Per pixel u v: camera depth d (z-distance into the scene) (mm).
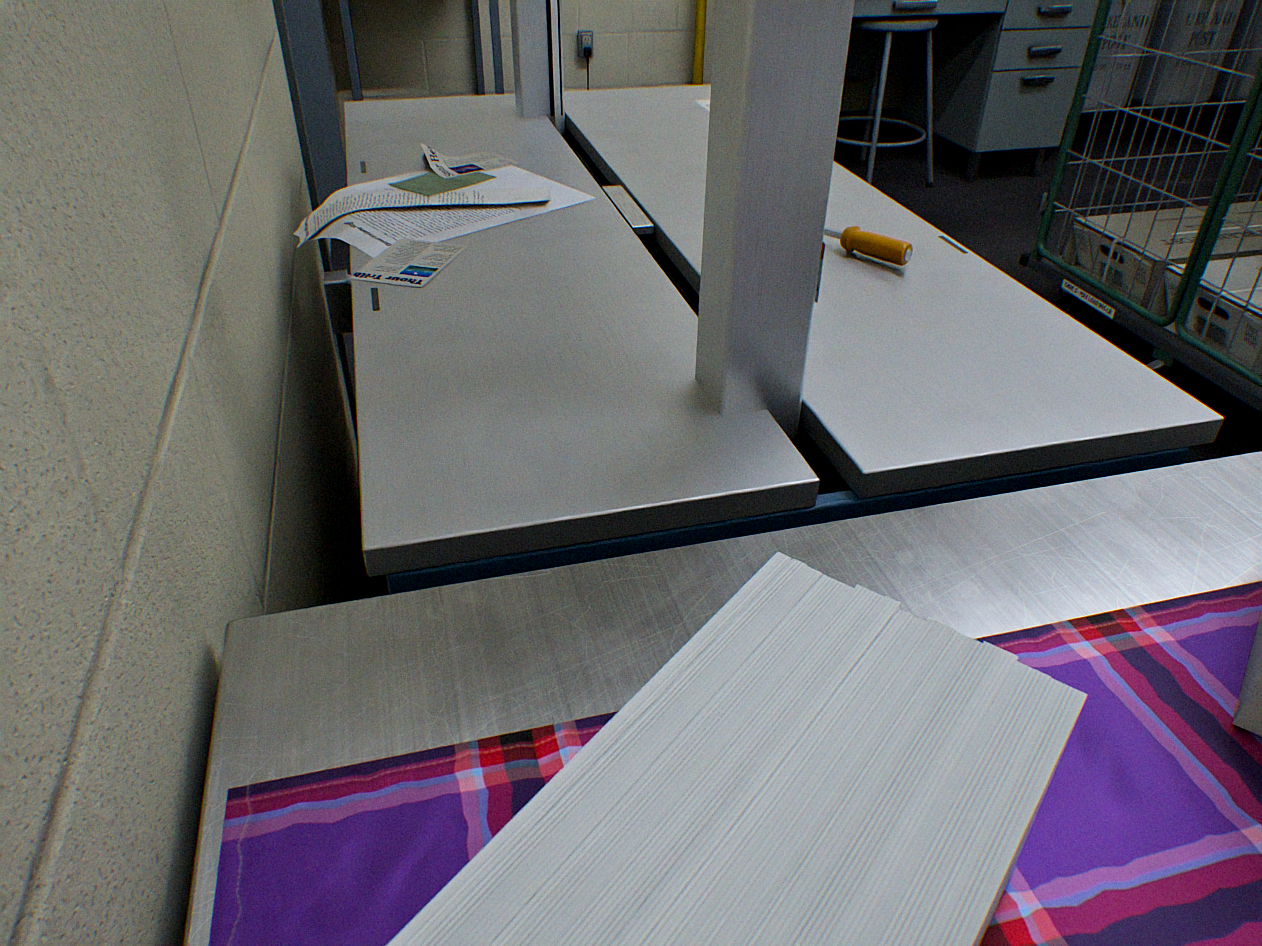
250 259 816
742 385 643
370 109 1361
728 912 240
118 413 394
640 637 471
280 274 1012
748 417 651
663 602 493
